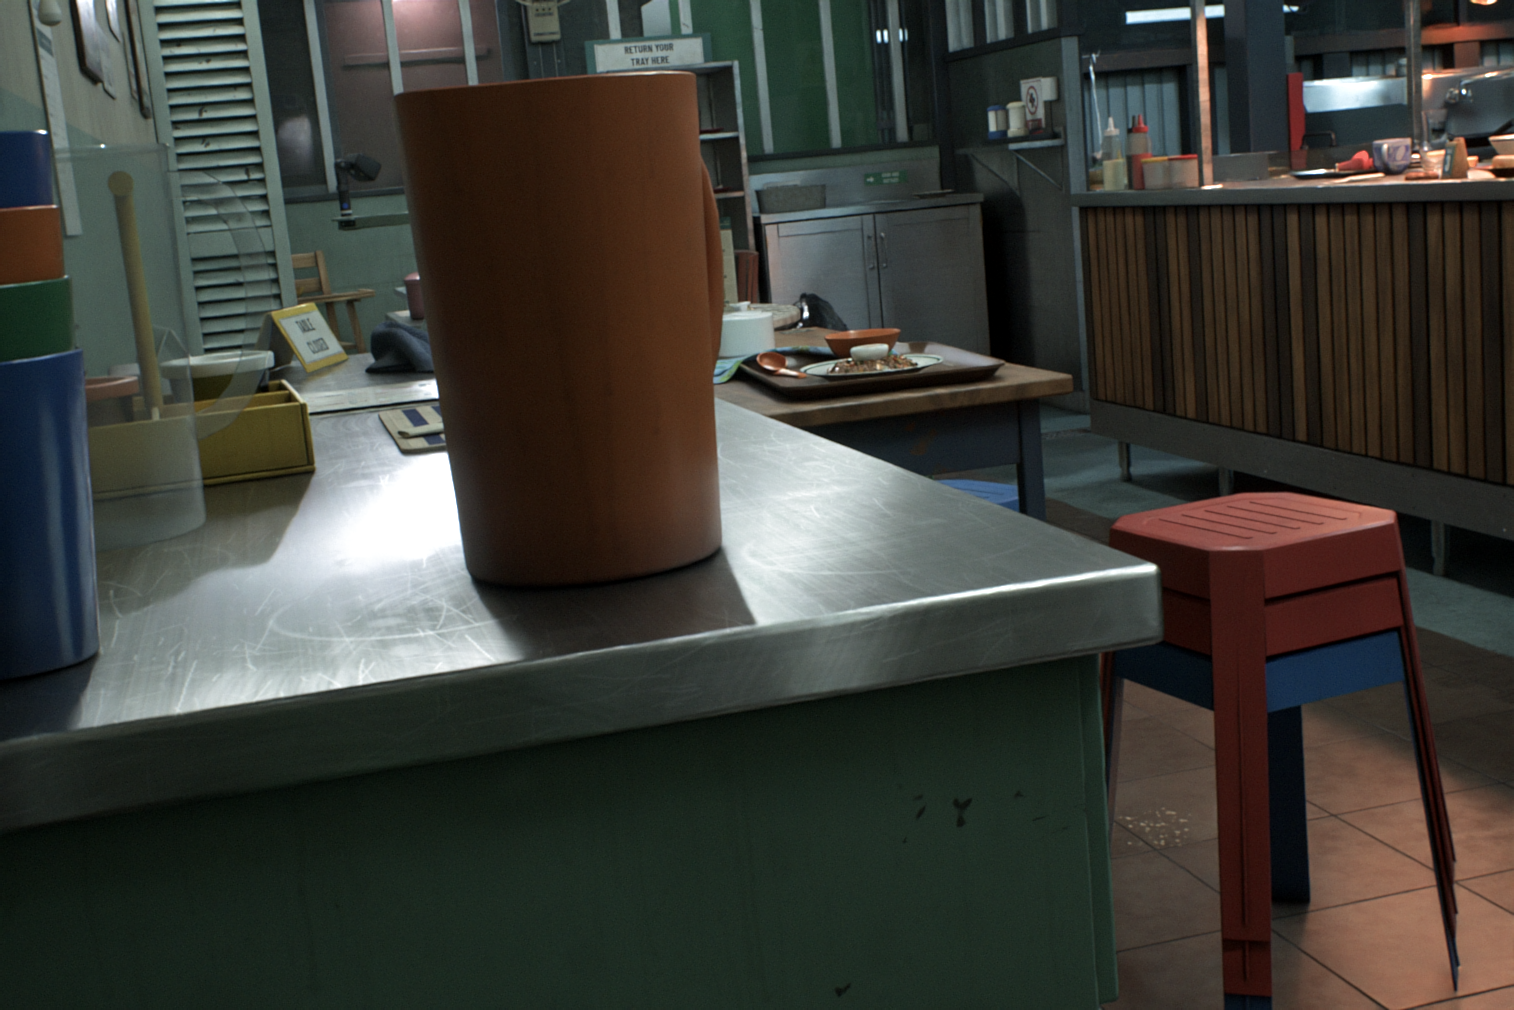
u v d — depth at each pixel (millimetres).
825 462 963
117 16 4093
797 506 845
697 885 649
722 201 7970
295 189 9884
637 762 637
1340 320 4396
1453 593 4104
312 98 9838
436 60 9941
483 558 730
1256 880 2129
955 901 677
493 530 719
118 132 3563
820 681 637
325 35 9760
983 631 650
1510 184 3713
